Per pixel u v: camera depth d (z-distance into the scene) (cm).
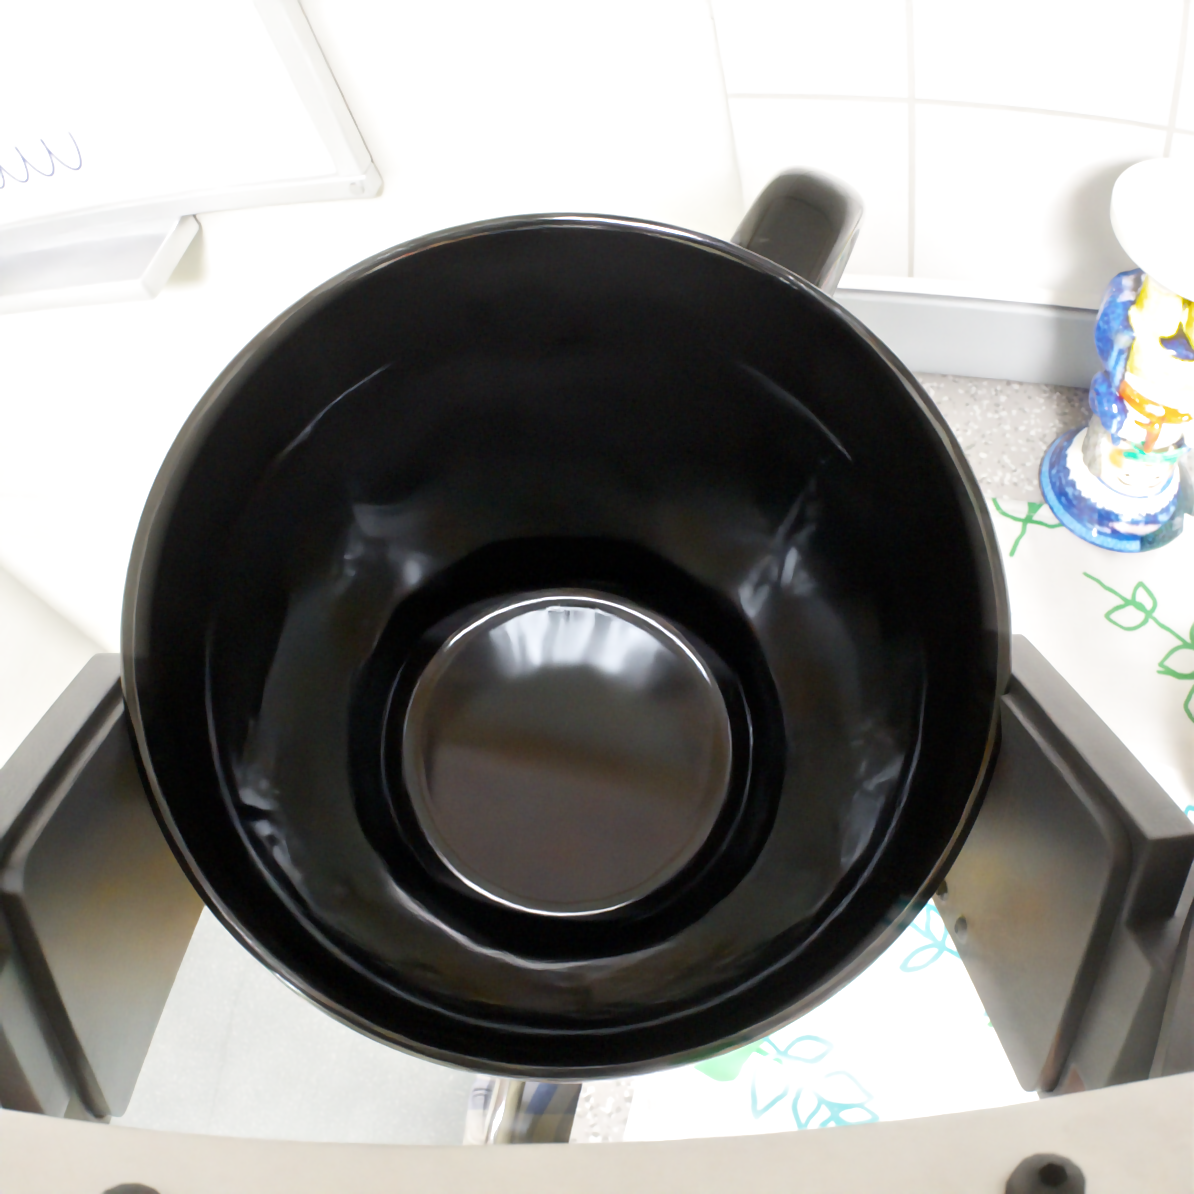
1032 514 42.8
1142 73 30.4
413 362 11.9
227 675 11.2
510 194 45.3
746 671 20.3
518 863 19.9
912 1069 33.7
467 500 16.7
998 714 9.4
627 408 14.1
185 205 47.7
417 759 20.3
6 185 48.2
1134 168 31.1
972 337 44.3
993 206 38.3
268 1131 123.7
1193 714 37.3
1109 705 38.3
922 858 9.3
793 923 10.5
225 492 10.5
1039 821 8.6
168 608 9.8
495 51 38.0
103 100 41.9
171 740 9.4
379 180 45.4
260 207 48.9
